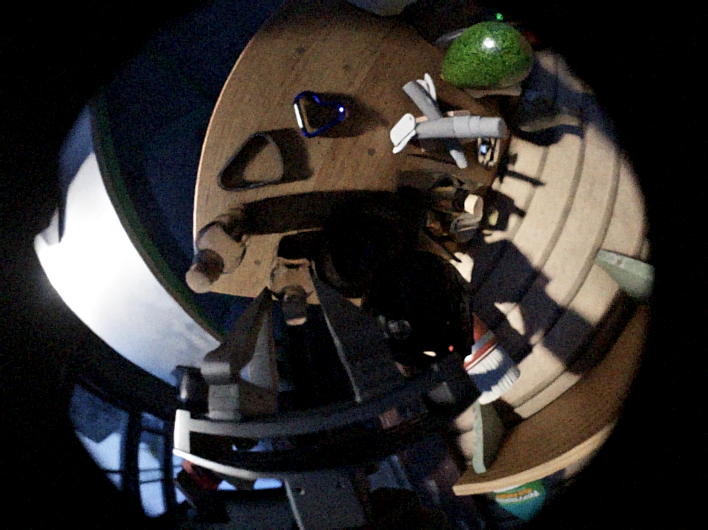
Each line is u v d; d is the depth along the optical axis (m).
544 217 0.122
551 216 0.110
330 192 0.152
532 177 0.129
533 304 0.137
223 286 0.174
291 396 0.900
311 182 0.141
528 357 0.123
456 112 0.095
